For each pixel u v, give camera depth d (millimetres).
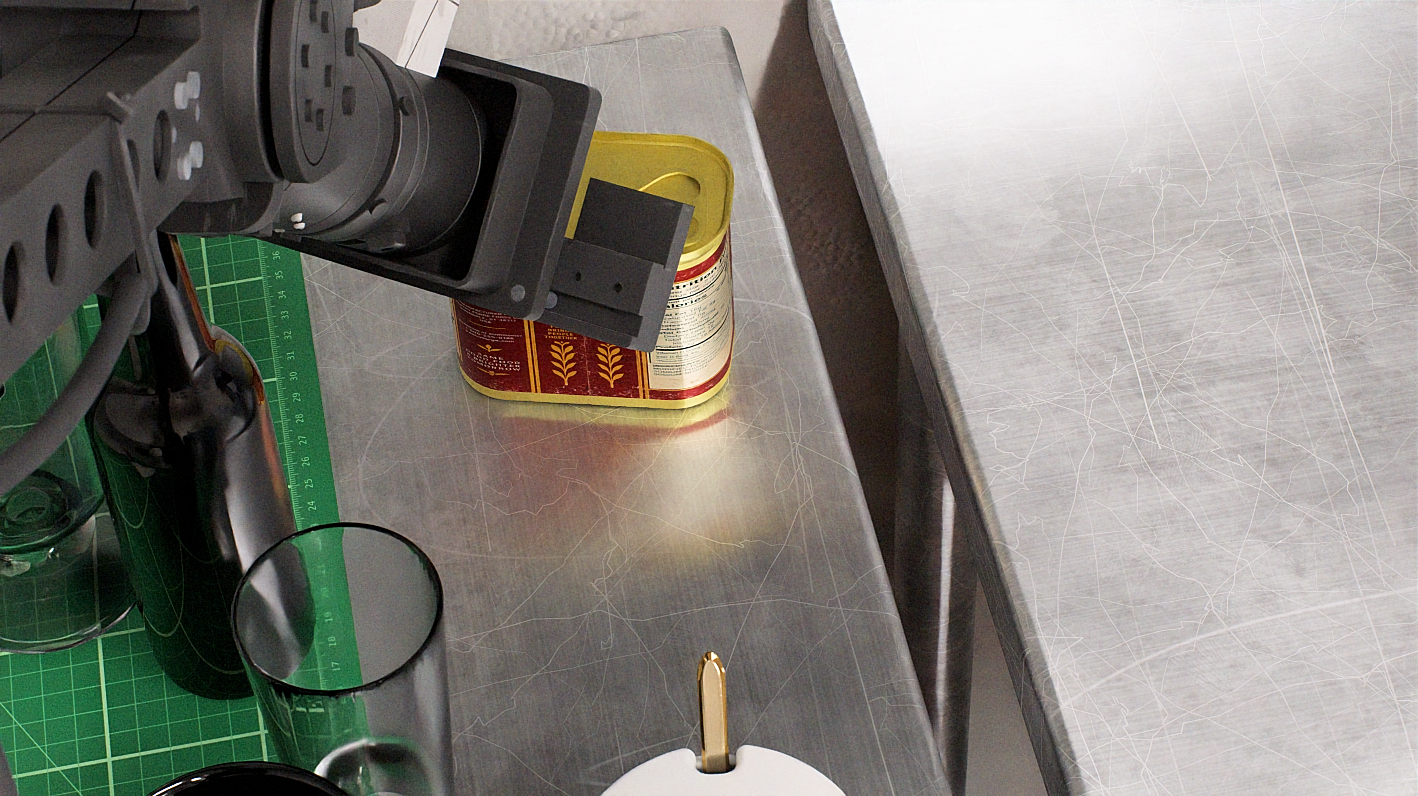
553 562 1055
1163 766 994
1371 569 1040
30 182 577
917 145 1175
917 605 1486
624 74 1206
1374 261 1129
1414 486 1062
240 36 725
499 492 1075
